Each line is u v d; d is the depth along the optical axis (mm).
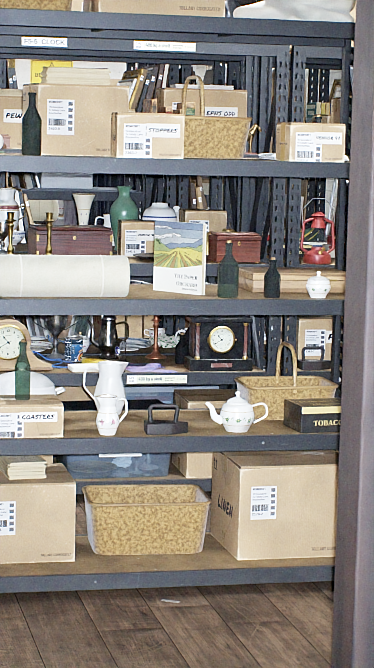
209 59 7931
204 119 6069
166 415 6373
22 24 5620
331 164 5921
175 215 8139
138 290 6164
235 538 6200
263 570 6059
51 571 5952
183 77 9720
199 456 7618
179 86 7707
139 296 5943
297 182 7507
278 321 7570
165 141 5814
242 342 7608
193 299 5875
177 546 6229
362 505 3562
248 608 5900
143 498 6484
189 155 6092
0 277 5753
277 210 7503
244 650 5420
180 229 6084
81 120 5966
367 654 3608
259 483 6156
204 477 7635
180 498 6509
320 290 6022
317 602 5997
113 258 5871
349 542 3618
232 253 7525
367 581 3587
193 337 7581
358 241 3552
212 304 5890
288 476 6180
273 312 5943
